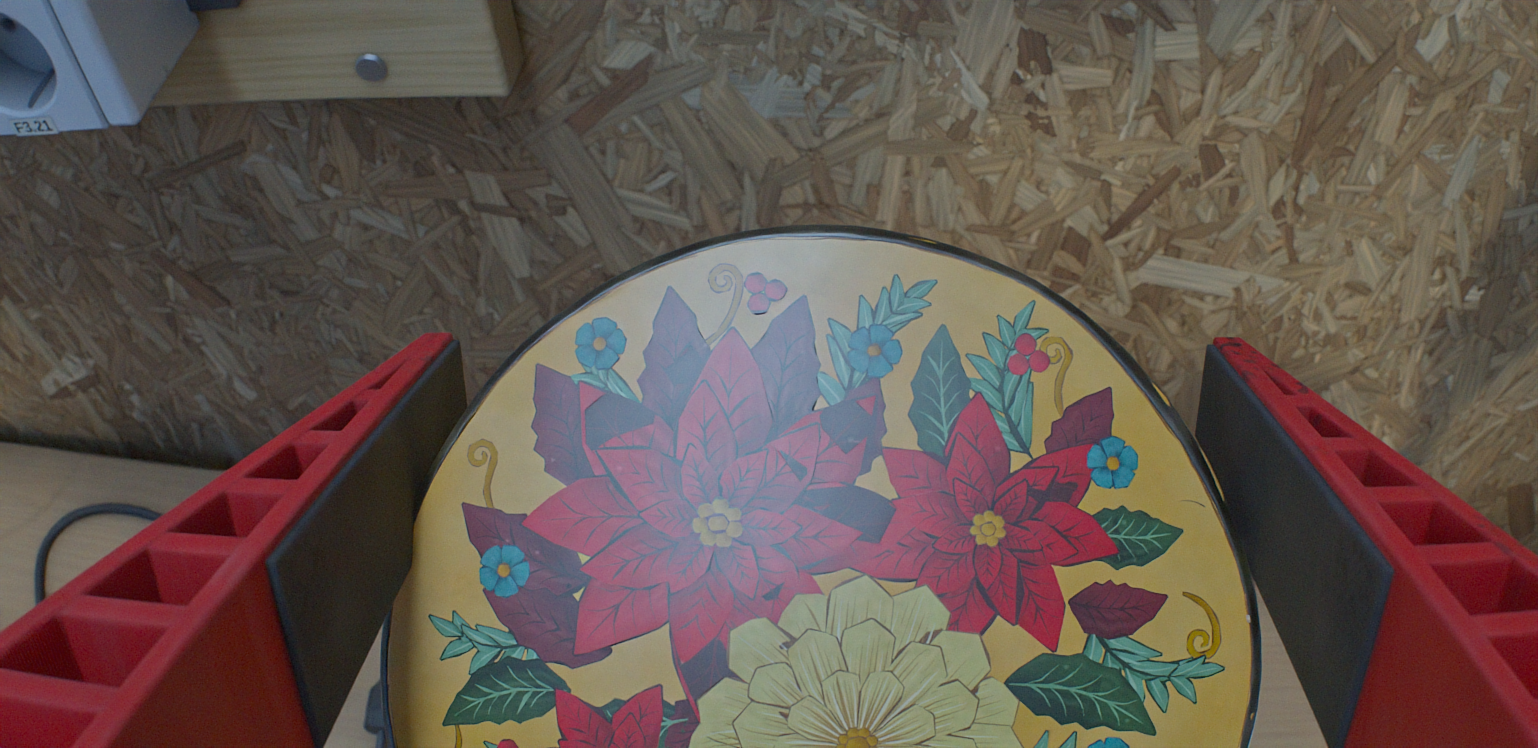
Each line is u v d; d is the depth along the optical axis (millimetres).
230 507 111
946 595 131
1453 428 434
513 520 136
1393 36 295
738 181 377
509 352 465
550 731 131
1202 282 388
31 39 289
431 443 143
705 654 132
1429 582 90
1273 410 128
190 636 85
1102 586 131
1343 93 315
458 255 421
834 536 133
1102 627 130
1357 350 404
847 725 129
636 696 131
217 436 550
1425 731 86
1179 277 387
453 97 359
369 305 450
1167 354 420
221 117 374
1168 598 130
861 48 329
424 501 137
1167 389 437
